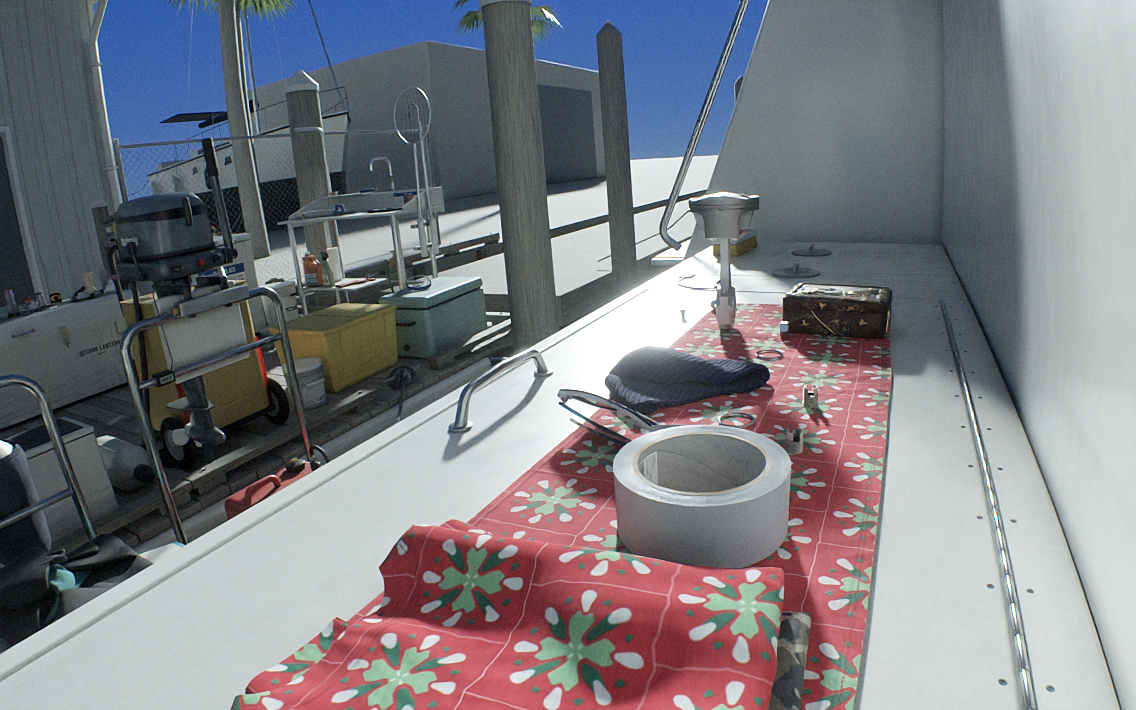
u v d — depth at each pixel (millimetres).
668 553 358
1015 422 504
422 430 598
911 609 310
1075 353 370
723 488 438
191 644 317
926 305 899
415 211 4578
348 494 484
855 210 1576
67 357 3566
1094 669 247
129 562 1408
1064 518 361
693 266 1331
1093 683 240
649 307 1005
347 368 3561
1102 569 283
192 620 338
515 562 328
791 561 358
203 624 334
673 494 357
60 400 3535
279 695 262
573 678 260
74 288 5262
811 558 358
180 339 1904
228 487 2463
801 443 483
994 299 699
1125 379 280
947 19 1246
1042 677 250
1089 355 341
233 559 400
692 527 347
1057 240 424
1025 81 521
